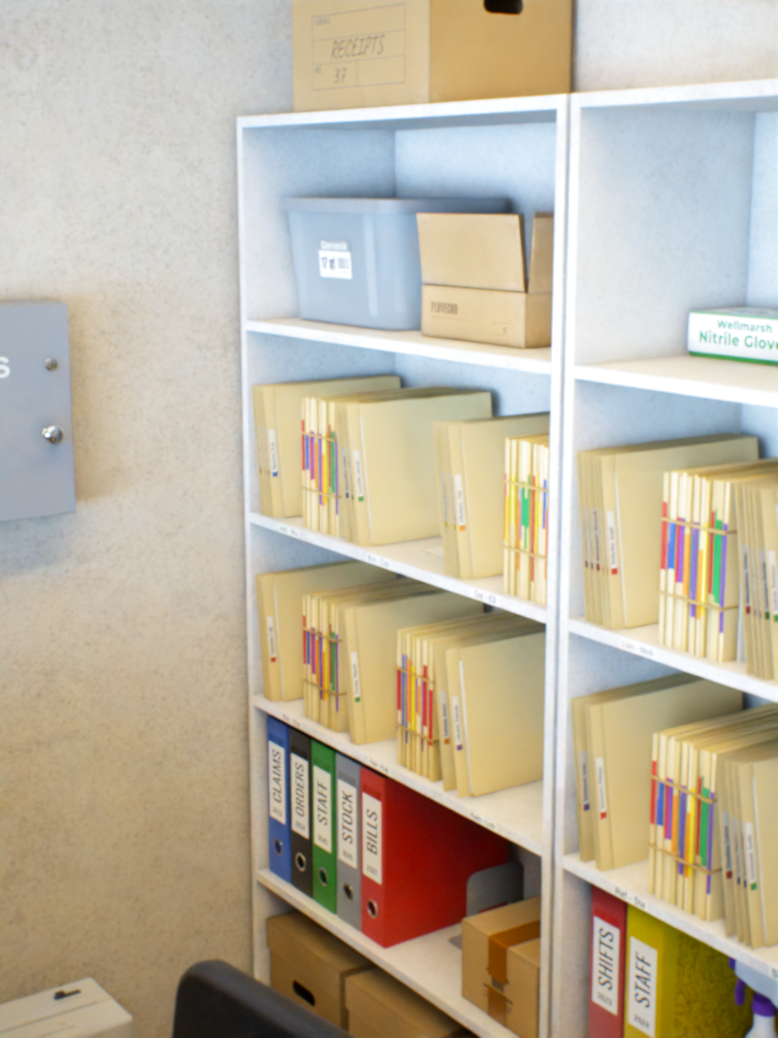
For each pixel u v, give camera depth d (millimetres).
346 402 2746
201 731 3078
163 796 3054
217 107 2875
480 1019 2600
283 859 3108
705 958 2313
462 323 2532
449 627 2688
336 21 2621
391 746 2807
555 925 2384
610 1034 2375
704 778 2110
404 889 2841
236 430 3009
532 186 2740
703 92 1947
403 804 2807
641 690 2358
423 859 2856
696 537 2067
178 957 3136
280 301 2972
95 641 2917
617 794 2301
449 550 2524
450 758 2600
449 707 2596
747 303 2370
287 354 3000
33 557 2821
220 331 2955
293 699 3055
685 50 2425
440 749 2594
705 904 2139
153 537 2948
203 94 2856
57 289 2762
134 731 2995
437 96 2460
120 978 3069
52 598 2855
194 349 2931
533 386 2800
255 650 3071
